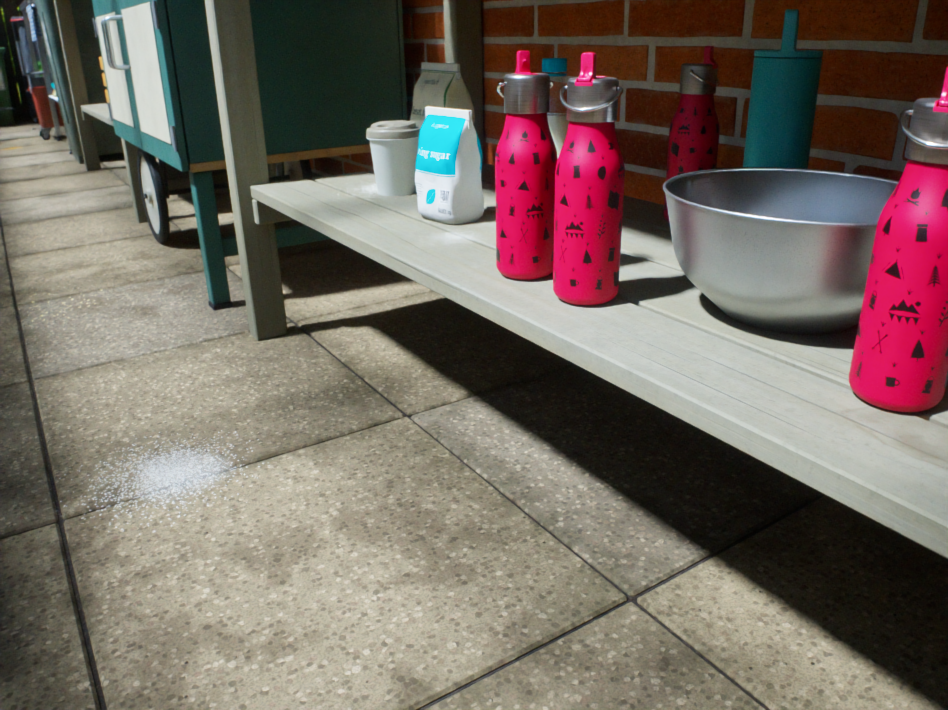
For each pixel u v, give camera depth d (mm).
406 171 1220
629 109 1223
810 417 515
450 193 1016
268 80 1522
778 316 626
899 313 488
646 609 774
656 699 662
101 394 1255
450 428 1129
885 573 806
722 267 620
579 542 872
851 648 708
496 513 929
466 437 1103
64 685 681
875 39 860
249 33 1264
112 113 2097
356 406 1200
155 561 850
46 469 1039
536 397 1218
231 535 894
